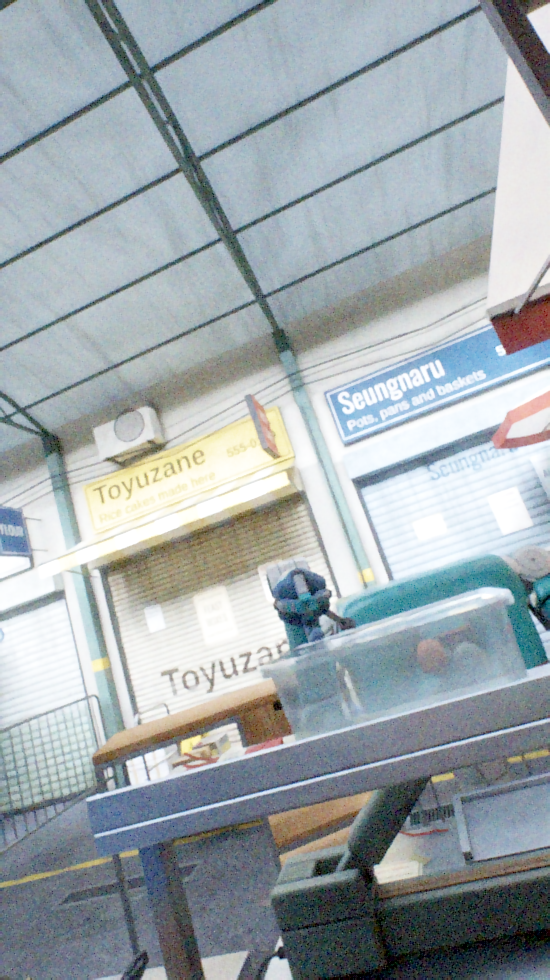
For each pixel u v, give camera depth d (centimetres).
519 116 163.2
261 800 42.4
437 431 530.9
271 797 42.2
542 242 214.6
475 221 546.6
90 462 659.8
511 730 38.4
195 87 376.5
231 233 496.0
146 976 90.5
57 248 471.9
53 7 297.9
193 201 466.0
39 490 645.4
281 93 400.6
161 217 472.0
